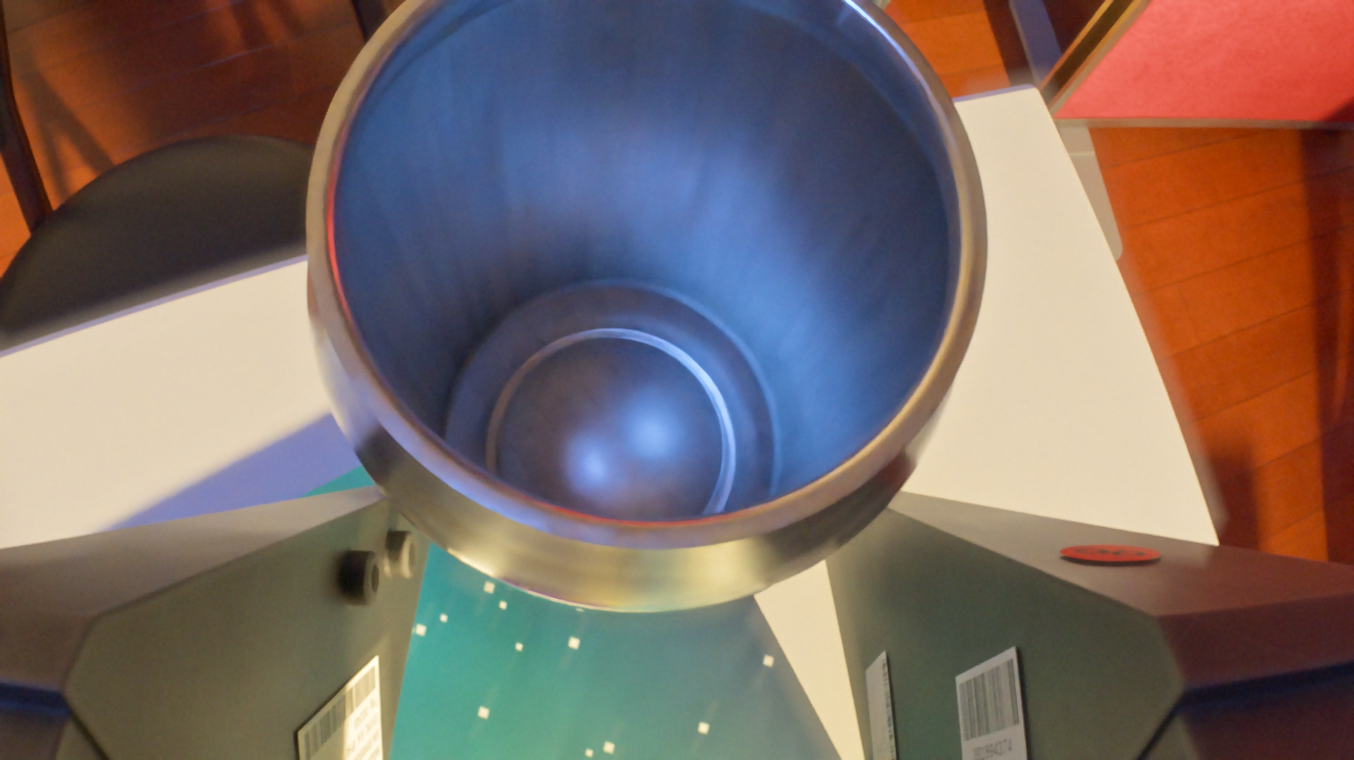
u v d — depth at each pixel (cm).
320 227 7.3
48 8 97.4
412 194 11.6
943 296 10.0
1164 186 104.0
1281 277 102.7
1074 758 5.7
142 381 18.4
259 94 96.4
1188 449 95.4
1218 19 80.9
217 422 18.4
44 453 17.8
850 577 12.3
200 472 18.1
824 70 10.4
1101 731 5.3
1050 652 6.2
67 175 92.0
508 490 6.9
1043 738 6.2
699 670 17.7
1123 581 5.9
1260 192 105.6
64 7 97.5
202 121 95.0
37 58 95.5
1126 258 100.7
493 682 17.3
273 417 18.5
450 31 9.5
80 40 96.5
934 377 7.4
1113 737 5.2
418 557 13.1
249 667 6.8
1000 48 106.6
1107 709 5.3
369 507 10.6
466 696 17.2
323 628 8.8
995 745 7.0
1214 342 99.2
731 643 17.9
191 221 45.5
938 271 10.1
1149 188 103.6
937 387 7.4
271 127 95.5
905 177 10.4
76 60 95.8
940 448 19.6
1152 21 81.0
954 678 8.1
